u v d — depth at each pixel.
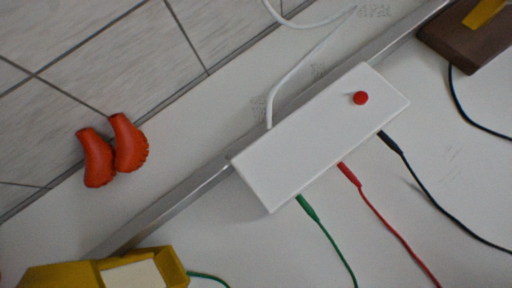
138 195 0.356
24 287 0.182
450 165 0.310
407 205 0.303
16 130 0.285
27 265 0.348
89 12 0.238
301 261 0.301
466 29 0.338
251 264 0.308
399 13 0.385
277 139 0.291
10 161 0.311
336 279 0.290
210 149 0.361
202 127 0.374
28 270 0.198
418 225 0.295
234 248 0.316
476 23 0.291
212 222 0.330
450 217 0.290
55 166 0.362
